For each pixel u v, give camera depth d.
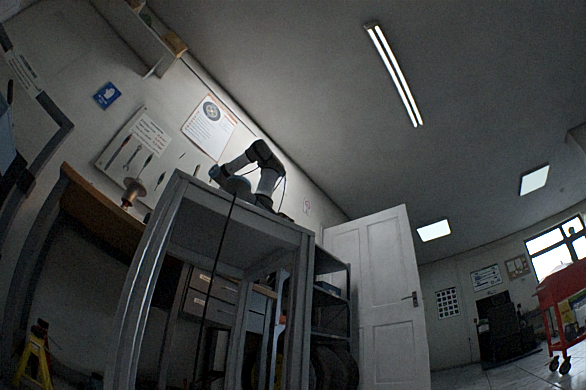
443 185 3.261
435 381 2.383
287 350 0.398
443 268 5.079
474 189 3.316
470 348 3.582
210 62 1.993
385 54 1.914
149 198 1.213
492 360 2.647
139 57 1.340
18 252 0.370
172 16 1.578
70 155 0.784
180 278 0.788
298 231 0.567
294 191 2.768
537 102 2.086
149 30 1.198
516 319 2.430
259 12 1.669
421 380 1.393
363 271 2.369
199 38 1.793
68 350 0.421
